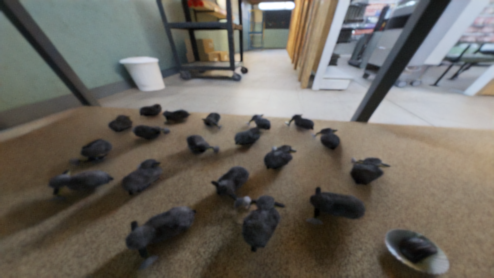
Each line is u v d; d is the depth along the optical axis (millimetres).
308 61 1406
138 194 286
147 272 190
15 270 192
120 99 1321
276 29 7688
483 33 2695
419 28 351
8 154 387
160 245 215
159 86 1579
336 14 1145
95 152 345
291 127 505
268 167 318
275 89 1582
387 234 218
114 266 195
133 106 1181
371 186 301
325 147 411
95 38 1252
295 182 310
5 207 264
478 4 1152
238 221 244
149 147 411
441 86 1677
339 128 499
